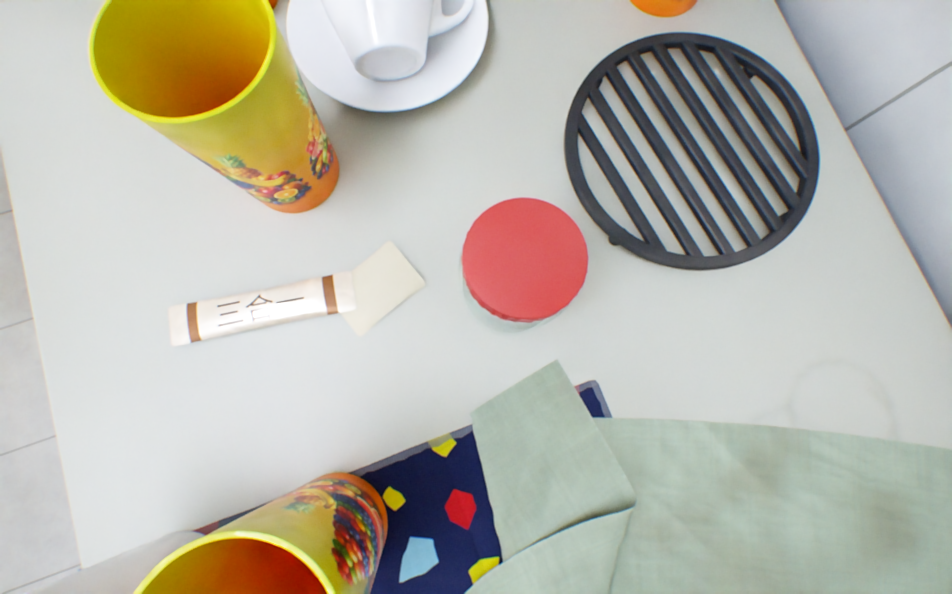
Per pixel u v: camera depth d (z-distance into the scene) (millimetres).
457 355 289
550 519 267
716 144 301
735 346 293
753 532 272
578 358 290
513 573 257
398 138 315
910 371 292
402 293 291
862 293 301
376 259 295
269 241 300
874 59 304
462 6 307
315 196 291
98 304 291
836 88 334
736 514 274
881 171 324
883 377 291
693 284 300
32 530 981
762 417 285
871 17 297
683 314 296
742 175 295
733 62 310
